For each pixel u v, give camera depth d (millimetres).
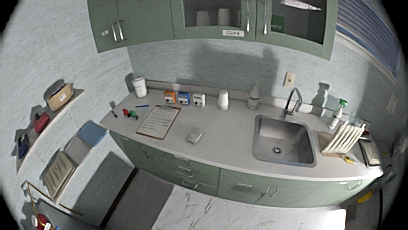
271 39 442
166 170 1084
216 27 492
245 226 523
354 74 489
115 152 1177
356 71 465
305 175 516
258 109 949
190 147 743
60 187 388
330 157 544
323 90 716
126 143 1033
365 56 337
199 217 593
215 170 765
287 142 888
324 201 697
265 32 406
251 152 683
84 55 691
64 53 519
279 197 802
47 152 468
